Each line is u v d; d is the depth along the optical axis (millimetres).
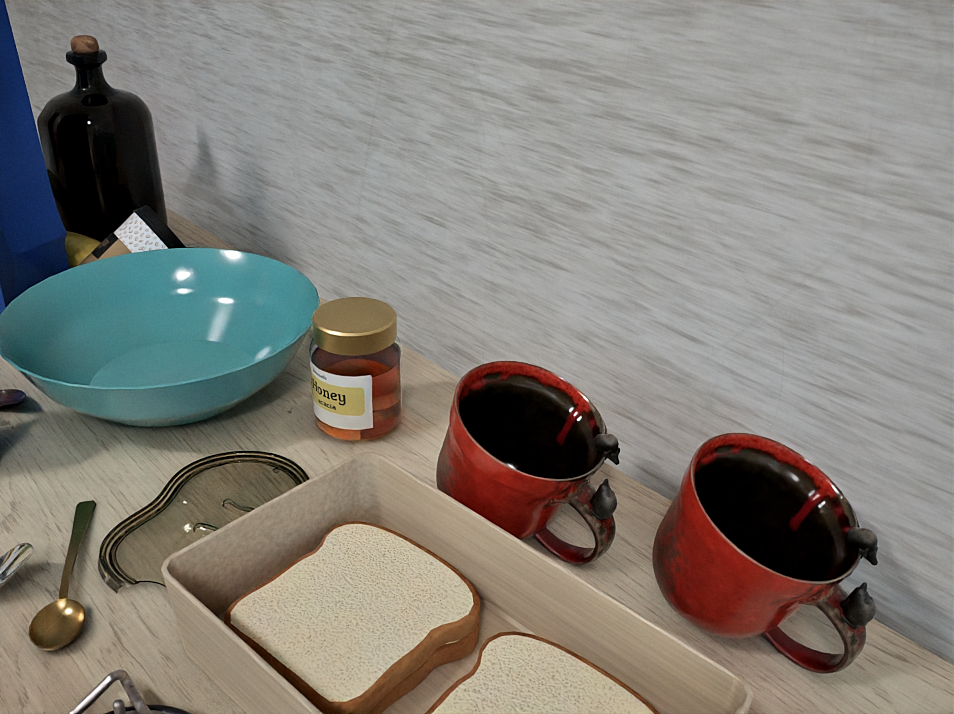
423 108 720
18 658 485
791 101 494
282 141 890
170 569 470
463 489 541
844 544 489
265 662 414
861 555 472
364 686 440
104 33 1109
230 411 700
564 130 620
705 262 570
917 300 479
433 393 734
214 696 468
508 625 513
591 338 666
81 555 556
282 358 662
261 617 477
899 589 544
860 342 511
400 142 755
